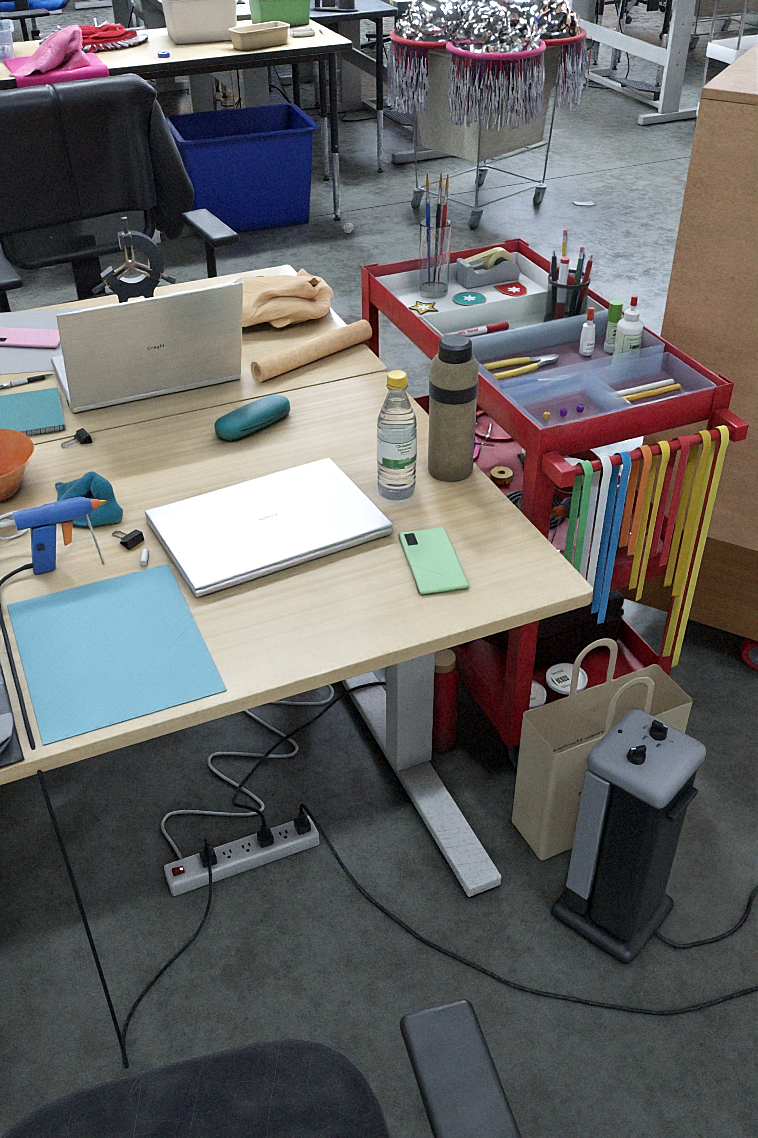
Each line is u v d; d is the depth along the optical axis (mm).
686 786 1726
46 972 1897
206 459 1868
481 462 2338
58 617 1533
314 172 5350
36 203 2895
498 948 1928
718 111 1829
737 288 1977
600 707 2069
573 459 2274
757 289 1960
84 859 2088
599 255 4474
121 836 2131
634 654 2315
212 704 1396
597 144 5677
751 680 2467
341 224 4780
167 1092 1260
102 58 4157
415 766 2217
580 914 1948
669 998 1849
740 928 1956
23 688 1422
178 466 1851
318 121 6054
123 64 4078
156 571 1616
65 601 1561
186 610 1543
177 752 2305
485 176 5141
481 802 2191
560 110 6192
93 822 2159
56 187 2899
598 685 2024
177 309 1894
